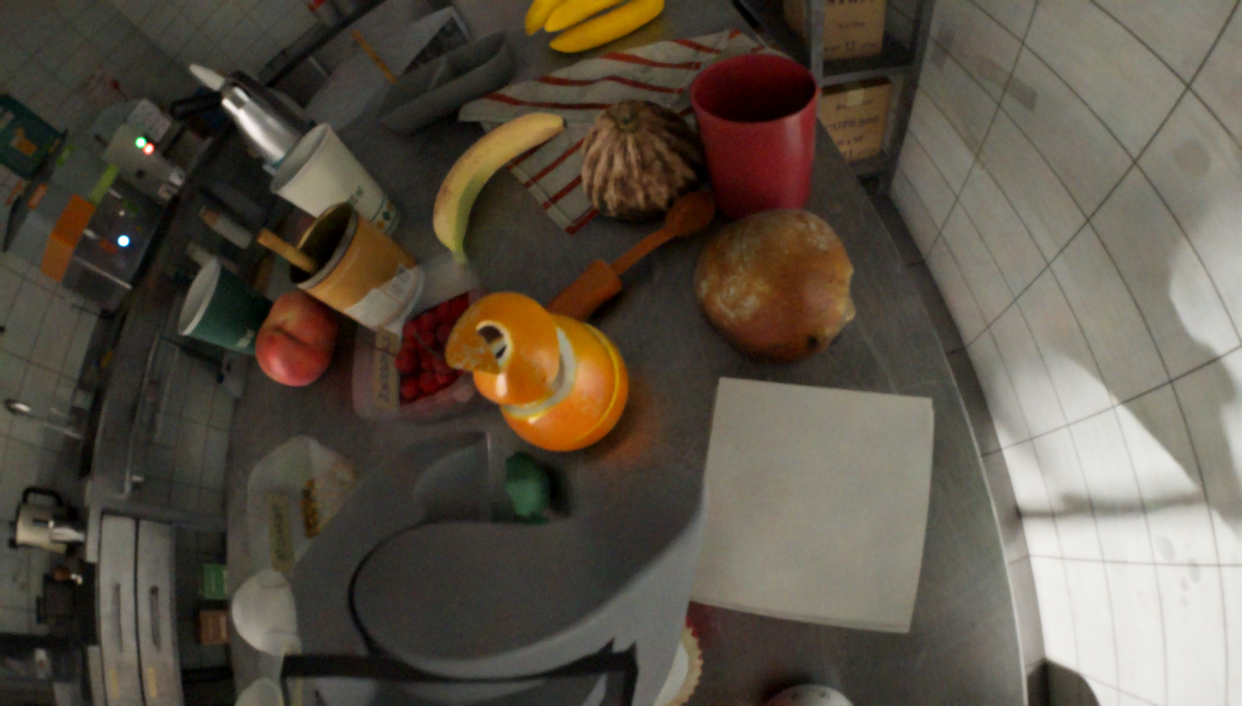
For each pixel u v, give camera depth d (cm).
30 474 54.8
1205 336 28.0
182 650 92.5
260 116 33.4
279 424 38.2
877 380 24.3
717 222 31.5
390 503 9.5
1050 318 63.5
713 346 28.0
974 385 97.2
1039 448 72.9
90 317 89.0
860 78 82.1
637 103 27.3
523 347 17.9
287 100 35.8
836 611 17.8
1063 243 54.9
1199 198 24.6
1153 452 39.4
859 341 25.5
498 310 18.3
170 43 109.2
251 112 32.5
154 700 51.0
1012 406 82.4
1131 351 43.2
